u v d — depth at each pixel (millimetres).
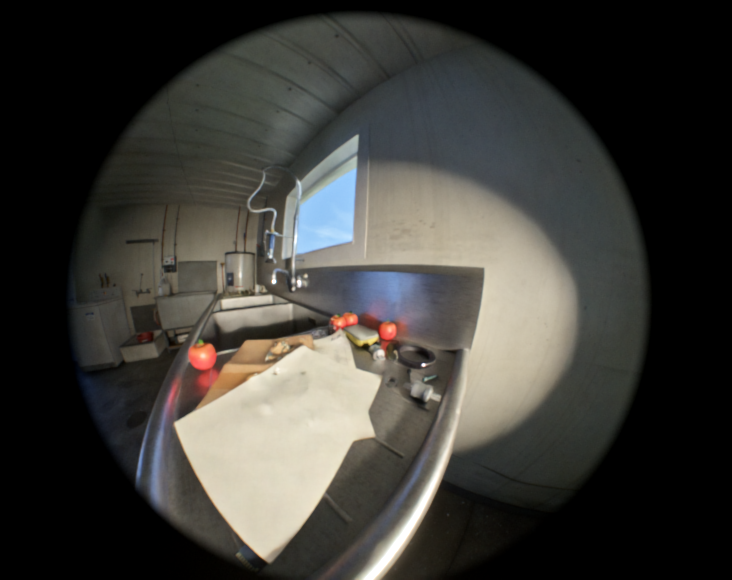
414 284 417
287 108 468
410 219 441
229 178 1075
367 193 540
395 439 135
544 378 194
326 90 377
